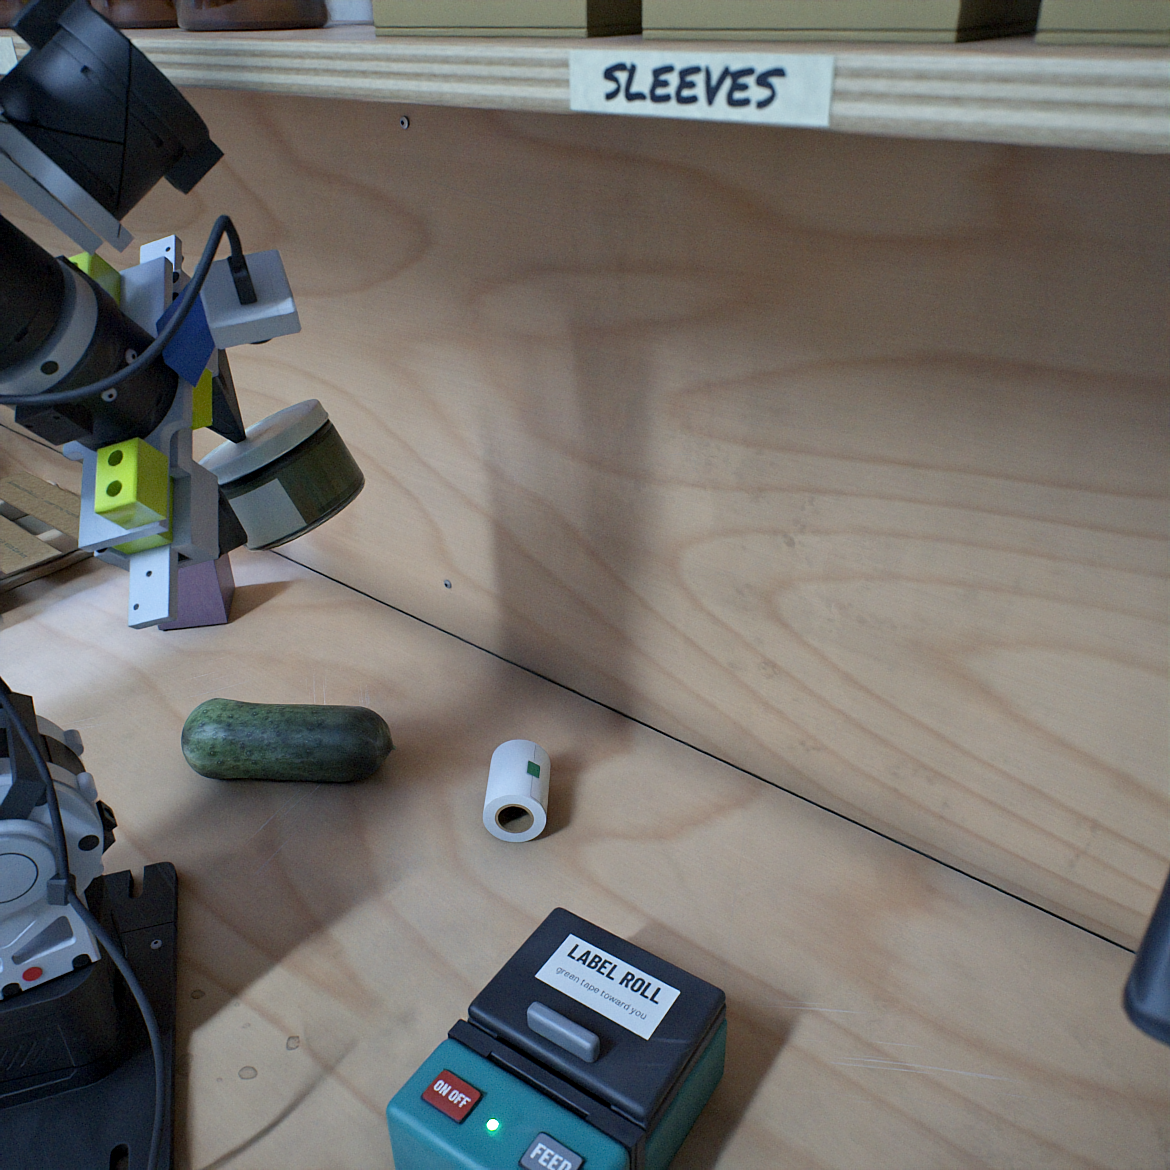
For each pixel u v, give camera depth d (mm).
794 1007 551
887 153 491
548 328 671
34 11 352
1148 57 217
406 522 854
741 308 574
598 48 298
